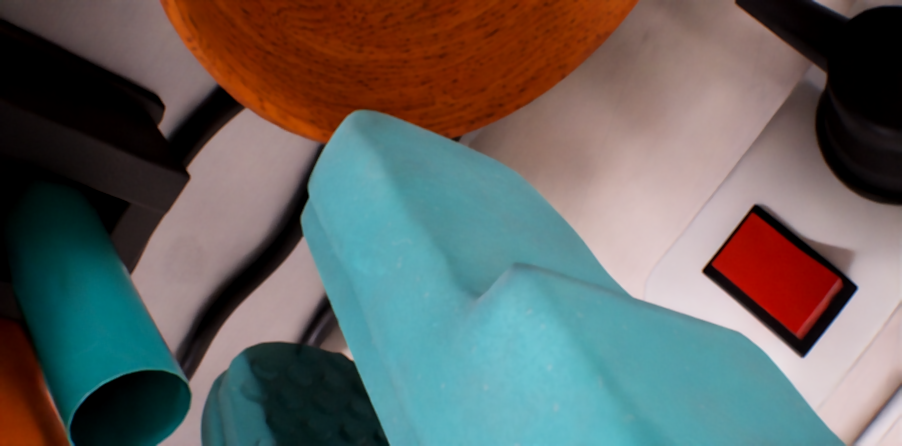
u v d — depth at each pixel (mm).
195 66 152
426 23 150
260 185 188
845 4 199
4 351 116
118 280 104
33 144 105
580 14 153
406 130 66
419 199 53
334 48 136
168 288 188
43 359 94
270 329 230
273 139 181
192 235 183
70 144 111
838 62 130
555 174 238
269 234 202
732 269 159
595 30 151
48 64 123
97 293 99
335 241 56
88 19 127
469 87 147
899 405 151
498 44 153
